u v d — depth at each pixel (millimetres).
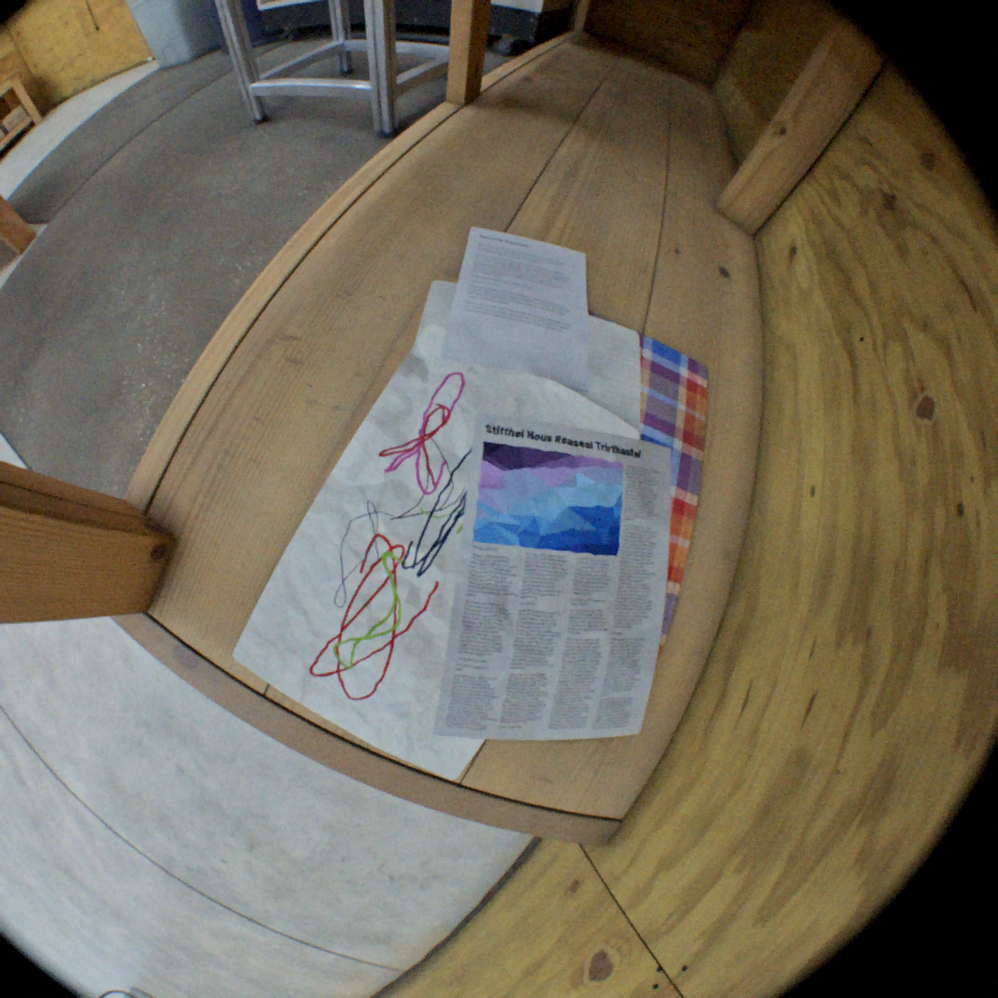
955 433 87
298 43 905
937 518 100
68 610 203
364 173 447
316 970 284
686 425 369
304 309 392
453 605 319
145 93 881
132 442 490
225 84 797
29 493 171
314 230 418
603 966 121
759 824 135
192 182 628
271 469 354
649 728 304
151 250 578
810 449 278
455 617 318
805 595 227
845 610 173
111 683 416
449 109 502
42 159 846
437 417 357
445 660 312
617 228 438
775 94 308
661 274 421
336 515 339
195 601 324
